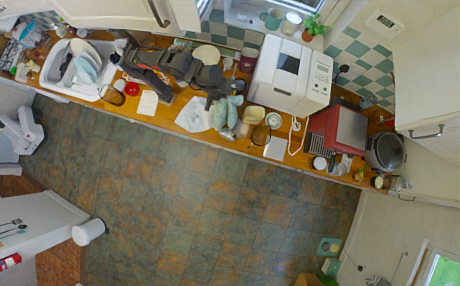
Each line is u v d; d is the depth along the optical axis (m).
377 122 0.940
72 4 0.397
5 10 0.374
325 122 0.750
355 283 1.277
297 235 1.752
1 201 0.980
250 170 1.831
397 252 0.993
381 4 0.379
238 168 1.833
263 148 0.945
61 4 0.391
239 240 1.751
